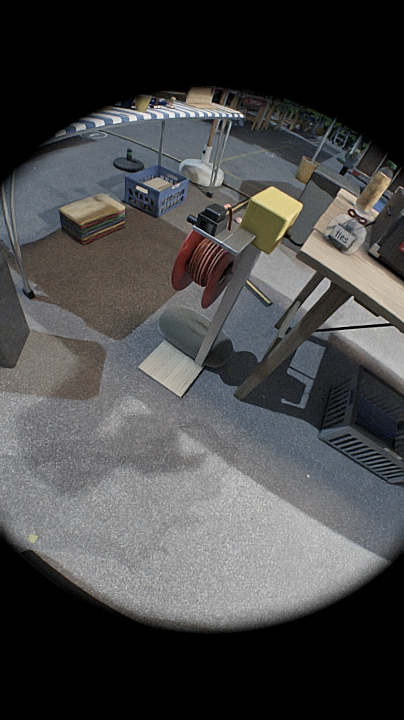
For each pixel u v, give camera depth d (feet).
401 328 1.511
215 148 9.428
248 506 2.884
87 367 3.218
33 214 4.459
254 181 8.366
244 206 6.921
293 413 3.748
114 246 4.555
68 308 3.590
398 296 1.637
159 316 3.648
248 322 4.484
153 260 4.638
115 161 6.257
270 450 3.338
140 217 5.271
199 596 2.250
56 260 4.000
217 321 2.757
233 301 2.435
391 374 4.932
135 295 4.074
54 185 5.166
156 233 5.107
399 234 1.593
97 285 3.963
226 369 3.820
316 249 1.598
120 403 3.103
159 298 4.185
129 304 3.944
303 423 3.705
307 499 3.114
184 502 2.724
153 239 4.973
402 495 3.511
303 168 9.572
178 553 2.434
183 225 5.538
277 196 1.750
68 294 3.717
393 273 1.830
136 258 4.541
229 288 2.346
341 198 2.508
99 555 2.221
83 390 3.051
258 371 2.889
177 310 3.715
